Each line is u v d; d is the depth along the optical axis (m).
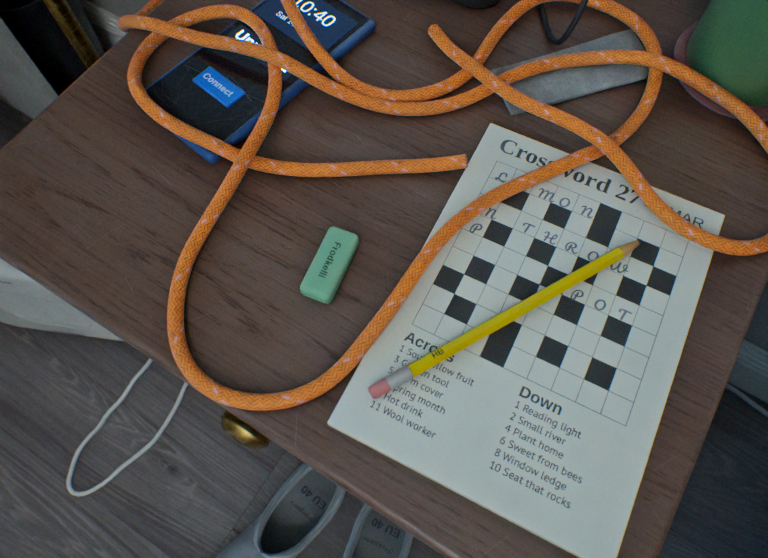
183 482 0.806
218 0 0.417
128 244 0.337
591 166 0.350
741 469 0.811
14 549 0.773
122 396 0.849
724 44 0.348
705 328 0.316
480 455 0.282
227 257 0.334
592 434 0.286
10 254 0.335
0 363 0.876
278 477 0.809
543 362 0.301
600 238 0.330
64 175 0.357
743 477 0.807
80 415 0.844
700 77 0.363
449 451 0.283
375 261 0.333
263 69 0.378
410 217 0.344
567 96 0.376
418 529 0.275
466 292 0.317
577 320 0.310
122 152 0.364
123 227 0.342
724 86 0.364
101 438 0.831
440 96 0.381
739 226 0.341
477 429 0.287
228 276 0.329
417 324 0.310
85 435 0.833
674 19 0.409
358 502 0.795
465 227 0.333
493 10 0.412
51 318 0.834
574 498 0.274
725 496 0.797
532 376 0.298
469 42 0.400
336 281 0.317
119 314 0.320
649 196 0.331
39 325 0.858
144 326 0.317
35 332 0.896
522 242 0.329
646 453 0.282
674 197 0.341
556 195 0.342
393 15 0.411
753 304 0.321
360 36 0.394
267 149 0.364
